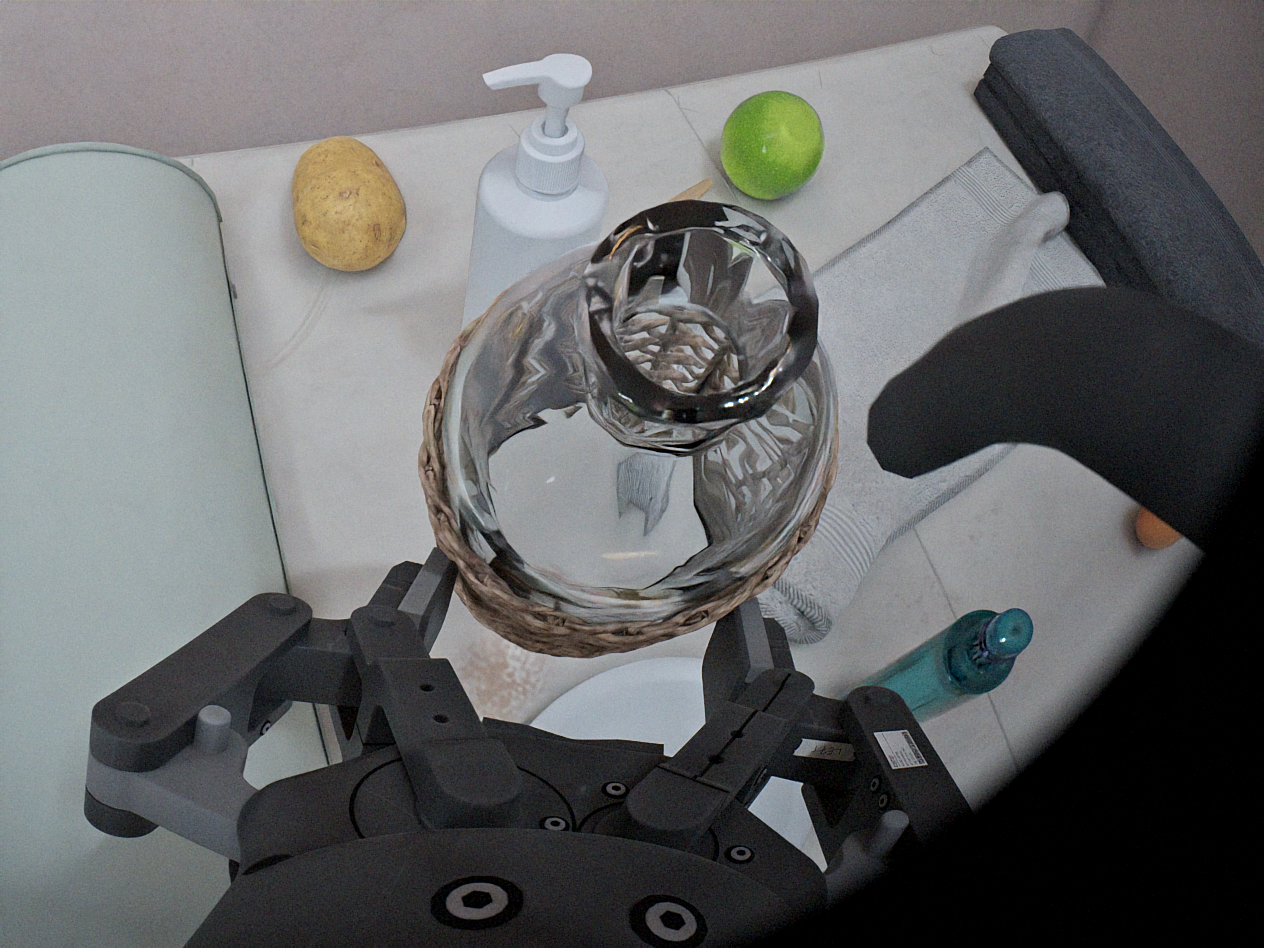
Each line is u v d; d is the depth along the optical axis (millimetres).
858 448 424
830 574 356
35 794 254
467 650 379
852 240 580
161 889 220
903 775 80
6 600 337
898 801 74
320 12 823
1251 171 737
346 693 135
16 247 514
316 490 465
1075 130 547
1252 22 741
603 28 887
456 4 841
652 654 363
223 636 129
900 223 577
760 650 131
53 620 327
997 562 354
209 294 529
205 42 822
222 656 122
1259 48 728
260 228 631
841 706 111
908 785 77
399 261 602
